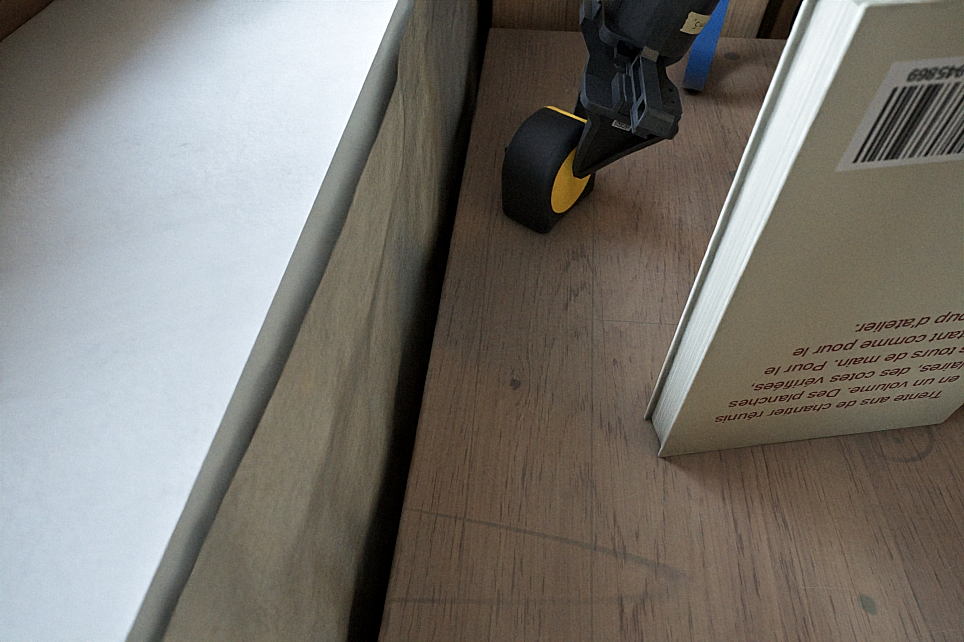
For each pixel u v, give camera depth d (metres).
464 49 0.603
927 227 0.229
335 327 0.242
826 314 0.260
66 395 0.183
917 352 0.293
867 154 0.199
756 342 0.268
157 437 0.174
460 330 0.397
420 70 0.398
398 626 0.282
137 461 0.169
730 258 0.246
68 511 0.160
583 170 0.434
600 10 0.411
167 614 0.158
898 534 0.313
